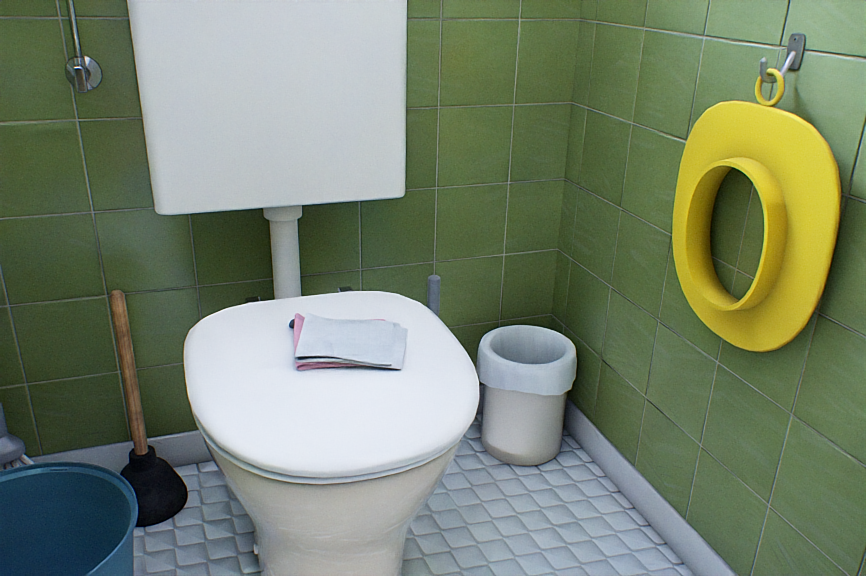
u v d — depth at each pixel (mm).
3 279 1255
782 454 1042
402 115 1231
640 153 1273
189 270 1350
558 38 1410
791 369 1006
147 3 1046
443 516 1379
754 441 1089
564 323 1600
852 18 859
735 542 1154
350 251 1439
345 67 1169
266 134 1169
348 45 1157
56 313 1303
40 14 1125
